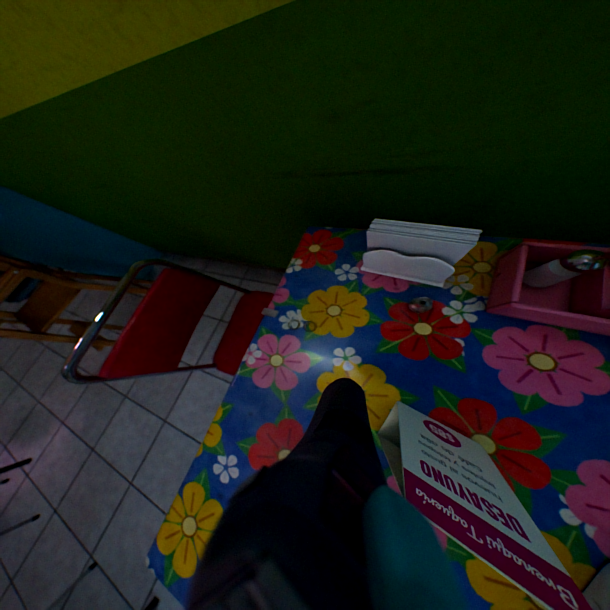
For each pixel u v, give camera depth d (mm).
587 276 256
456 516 136
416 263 284
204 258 1526
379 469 83
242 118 317
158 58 263
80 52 280
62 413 1384
